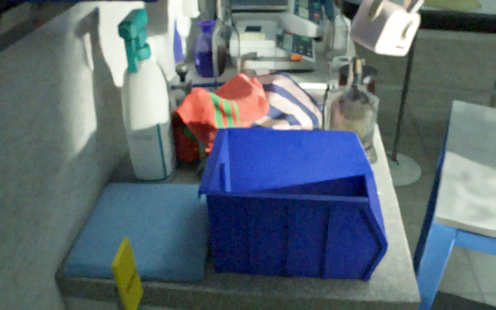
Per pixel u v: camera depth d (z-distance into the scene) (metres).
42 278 0.507
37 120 0.490
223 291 0.512
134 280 0.368
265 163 0.602
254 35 1.051
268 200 0.460
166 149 0.658
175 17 1.040
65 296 0.552
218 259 0.523
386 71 3.362
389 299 0.496
